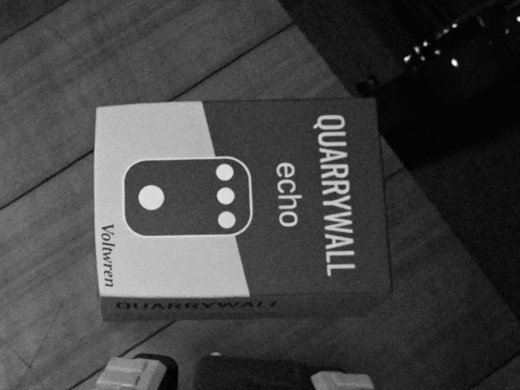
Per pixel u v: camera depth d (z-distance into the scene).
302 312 0.501
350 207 0.469
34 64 0.567
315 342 0.519
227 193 0.474
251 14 0.567
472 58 0.816
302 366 0.195
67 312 0.531
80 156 0.552
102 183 0.478
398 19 1.376
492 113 0.999
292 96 0.553
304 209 0.470
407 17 1.299
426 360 0.514
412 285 0.524
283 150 0.477
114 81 0.561
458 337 0.516
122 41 0.567
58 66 0.566
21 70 0.566
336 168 0.474
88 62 0.565
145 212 0.474
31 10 0.575
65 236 0.541
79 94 0.561
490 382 0.509
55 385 0.521
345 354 0.517
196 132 0.482
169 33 0.567
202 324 0.525
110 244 0.471
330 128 0.479
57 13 0.574
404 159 1.127
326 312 0.504
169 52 0.564
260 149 0.478
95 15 0.572
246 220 0.470
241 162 0.477
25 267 0.538
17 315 0.532
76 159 0.552
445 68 0.821
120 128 0.485
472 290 0.521
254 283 0.462
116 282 0.467
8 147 0.555
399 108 0.998
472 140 1.327
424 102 0.955
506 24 0.864
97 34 0.569
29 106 0.561
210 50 0.563
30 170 0.551
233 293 0.461
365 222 0.466
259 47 0.562
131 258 0.469
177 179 0.477
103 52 0.566
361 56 1.365
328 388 0.271
